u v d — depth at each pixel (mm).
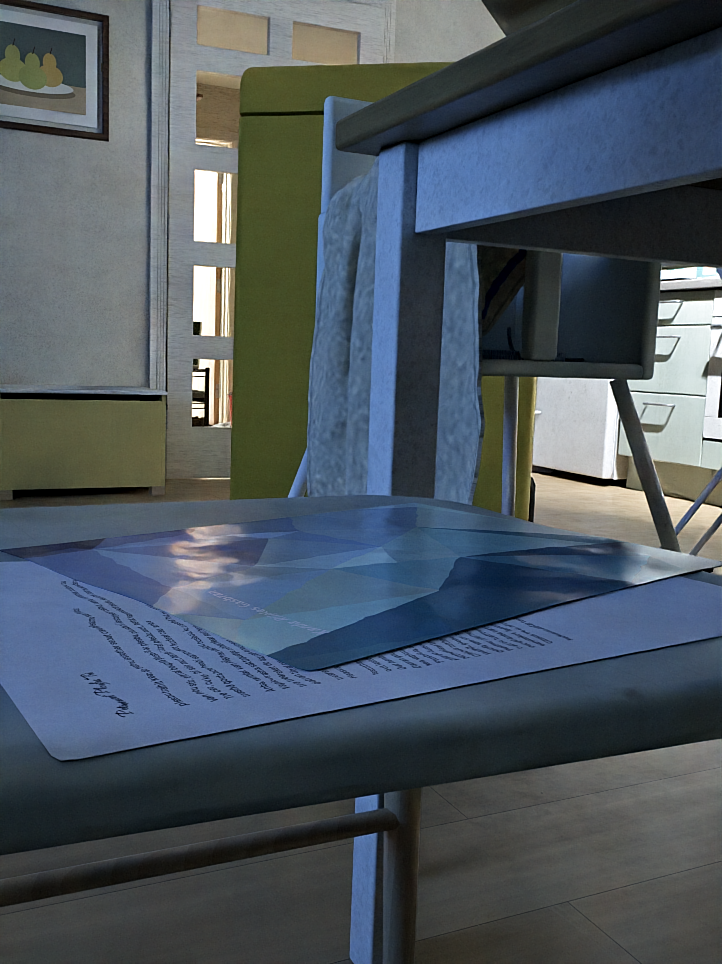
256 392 2596
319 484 1260
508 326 1471
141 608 339
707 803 1214
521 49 554
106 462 3535
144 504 584
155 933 902
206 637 313
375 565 427
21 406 3381
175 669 279
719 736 291
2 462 3379
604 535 3117
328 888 989
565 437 4578
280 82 2497
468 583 401
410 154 747
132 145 3817
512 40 562
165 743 230
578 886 1010
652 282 1213
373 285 1081
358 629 326
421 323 771
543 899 983
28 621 316
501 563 442
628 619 353
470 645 316
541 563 445
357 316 1096
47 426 3428
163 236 3902
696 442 3893
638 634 335
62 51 3651
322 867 1029
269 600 360
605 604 373
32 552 431
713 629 346
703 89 484
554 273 1146
